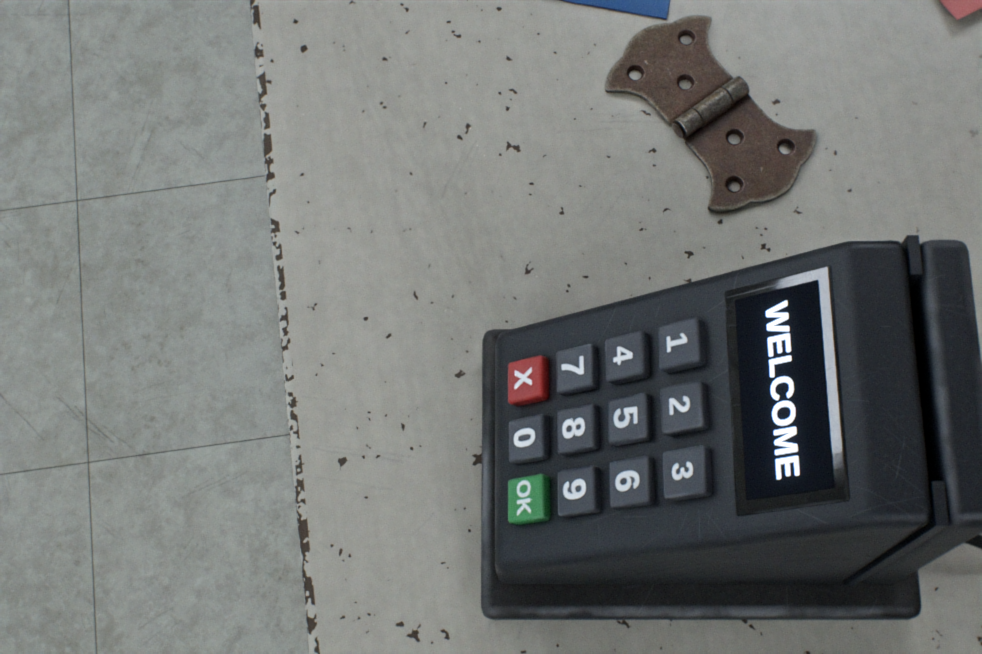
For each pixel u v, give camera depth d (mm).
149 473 1451
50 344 1498
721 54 528
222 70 1604
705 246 503
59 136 1579
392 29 534
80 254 1532
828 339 371
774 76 525
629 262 501
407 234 506
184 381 1483
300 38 533
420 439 481
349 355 491
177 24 1624
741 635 458
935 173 511
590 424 412
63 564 1421
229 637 1395
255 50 533
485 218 508
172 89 1597
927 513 352
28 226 1543
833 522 359
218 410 1472
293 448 482
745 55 528
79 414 1472
